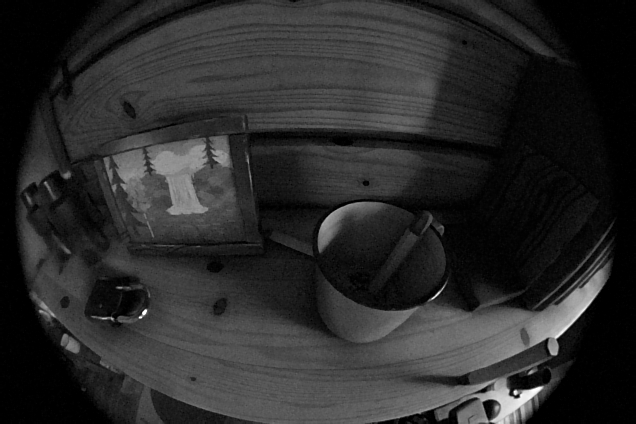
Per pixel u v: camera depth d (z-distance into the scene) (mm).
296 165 201
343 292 71
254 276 156
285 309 133
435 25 108
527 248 118
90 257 130
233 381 88
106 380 516
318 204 235
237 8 105
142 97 142
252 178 143
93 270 132
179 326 112
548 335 77
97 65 103
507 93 134
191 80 141
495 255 148
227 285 147
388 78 144
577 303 83
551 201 93
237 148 129
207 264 162
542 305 100
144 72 126
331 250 138
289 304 137
